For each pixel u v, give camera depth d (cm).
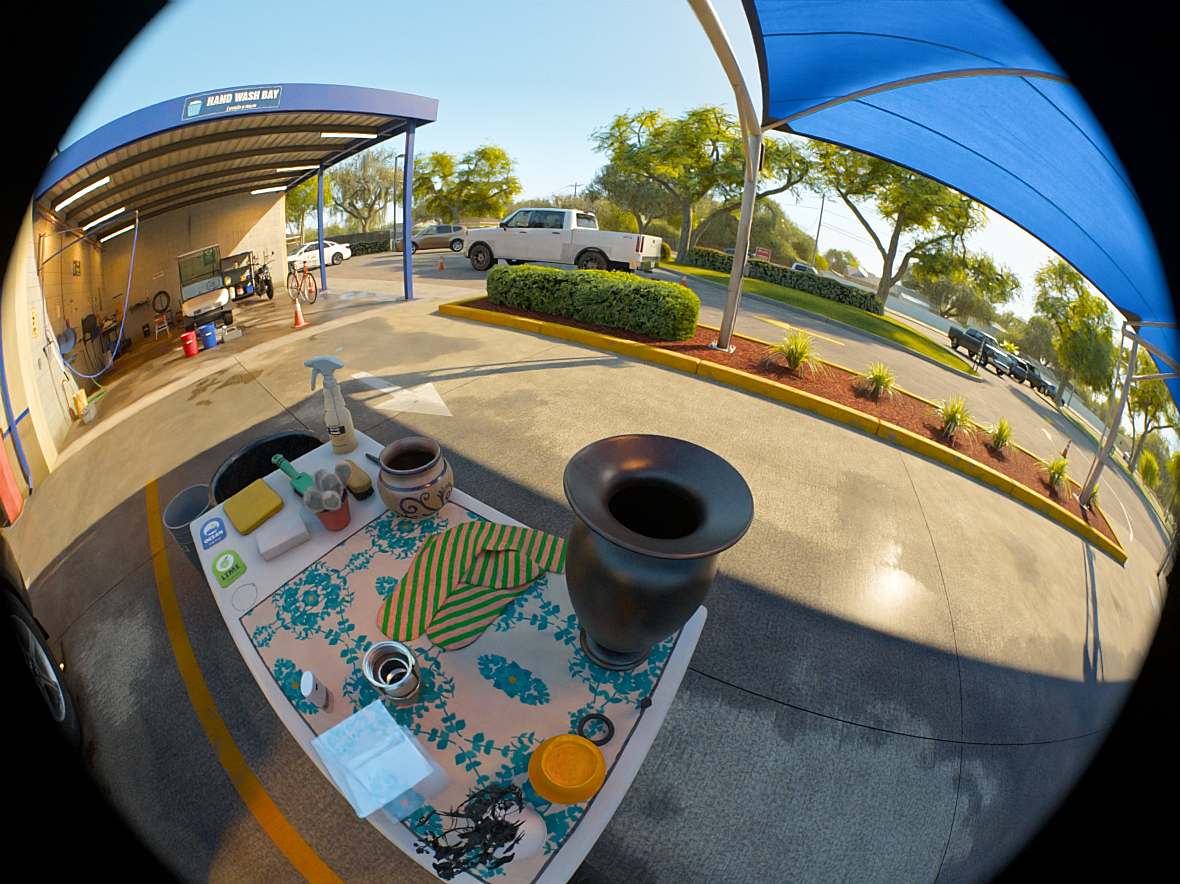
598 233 827.8
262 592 45.5
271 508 60.6
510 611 52.9
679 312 408.0
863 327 870.1
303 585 49.3
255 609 42.2
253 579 47.0
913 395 383.1
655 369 363.7
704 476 38.2
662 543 29.6
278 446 112.2
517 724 37.7
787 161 1118.7
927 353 770.2
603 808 28.6
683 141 1305.1
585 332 413.0
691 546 29.0
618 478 38.9
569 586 38.2
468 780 30.1
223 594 42.0
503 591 55.3
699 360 365.6
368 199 2681.6
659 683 44.1
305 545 56.7
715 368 350.7
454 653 45.3
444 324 461.7
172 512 92.6
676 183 4040.4
